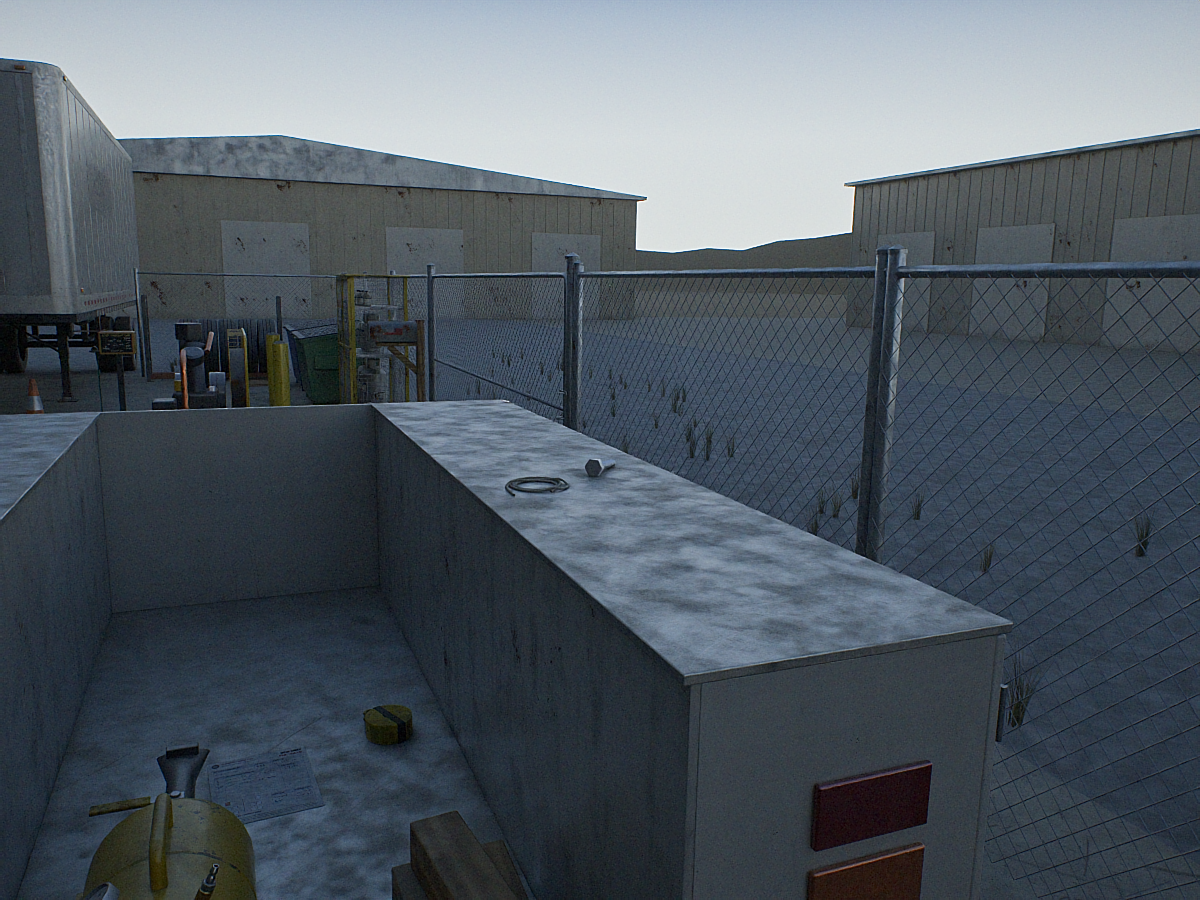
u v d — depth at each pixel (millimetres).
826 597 1297
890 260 3046
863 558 1489
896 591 1329
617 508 1792
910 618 1220
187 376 3414
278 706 2396
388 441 2993
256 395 13821
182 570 3099
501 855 1646
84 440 2672
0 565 1664
